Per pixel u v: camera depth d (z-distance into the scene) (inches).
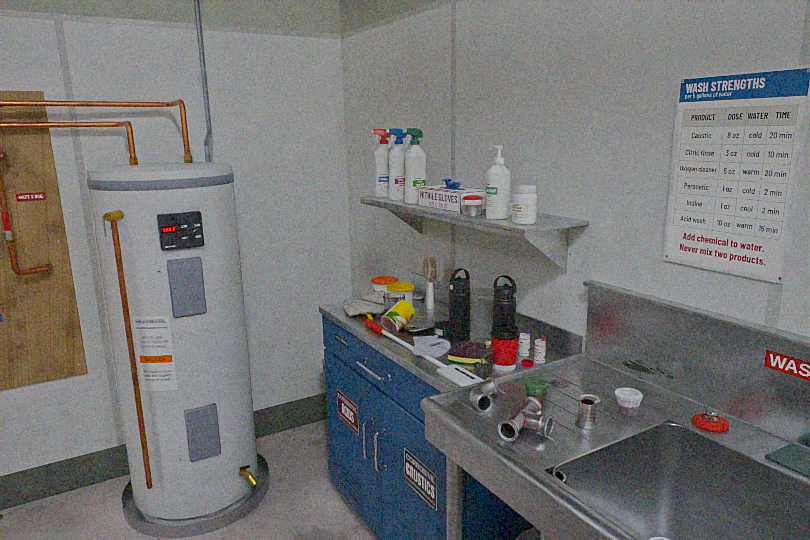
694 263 56.76
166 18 99.39
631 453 52.78
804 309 48.98
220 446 94.01
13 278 94.86
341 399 93.09
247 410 99.71
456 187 78.79
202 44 101.35
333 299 125.81
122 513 99.61
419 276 100.95
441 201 78.11
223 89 106.20
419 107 94.77
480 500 67.73
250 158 111.04
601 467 50.91
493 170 68.25
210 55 104.00
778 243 49.87
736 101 51.27
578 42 65.39
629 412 55.50
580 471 49.55
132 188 81.85
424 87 92.76
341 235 123.83
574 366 67.49
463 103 84.72
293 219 117.73
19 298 95.82
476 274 87.64
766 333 50.37
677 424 54.40
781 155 48.72
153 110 101.08
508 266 81.02
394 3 96.98
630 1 59.09
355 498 93.73
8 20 88.77
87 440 106.04
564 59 67.45
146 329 86.84
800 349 49.16
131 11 96.61
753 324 52.10
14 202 92.95
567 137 68.65
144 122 100.73
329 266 123.81
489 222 67.62
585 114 65.91
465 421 54.39
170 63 101.01
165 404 89.73
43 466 103.19
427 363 71.15
